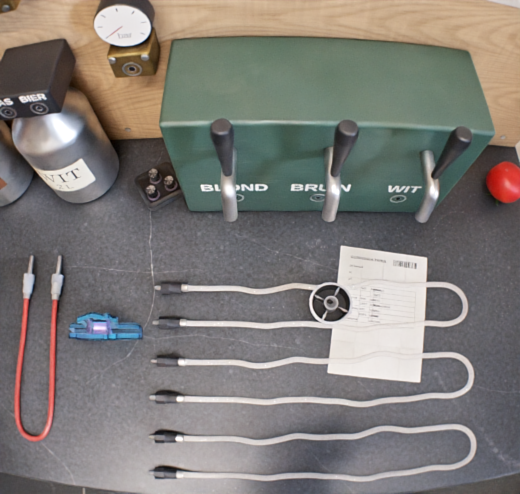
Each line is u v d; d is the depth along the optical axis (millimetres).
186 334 582
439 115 435
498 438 527
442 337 577
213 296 599
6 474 1211
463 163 492
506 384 552
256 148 475
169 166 648
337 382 560
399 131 437
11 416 541
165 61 514
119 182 657
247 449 533
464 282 602
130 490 513
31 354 571
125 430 540
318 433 539
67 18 428
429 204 466
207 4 428
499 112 589
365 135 447
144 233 629
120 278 607
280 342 578
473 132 431
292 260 615
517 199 645
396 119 432
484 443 526
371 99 440
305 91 443
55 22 431
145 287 603
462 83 451
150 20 410
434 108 438
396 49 466
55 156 513
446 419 540
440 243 621
